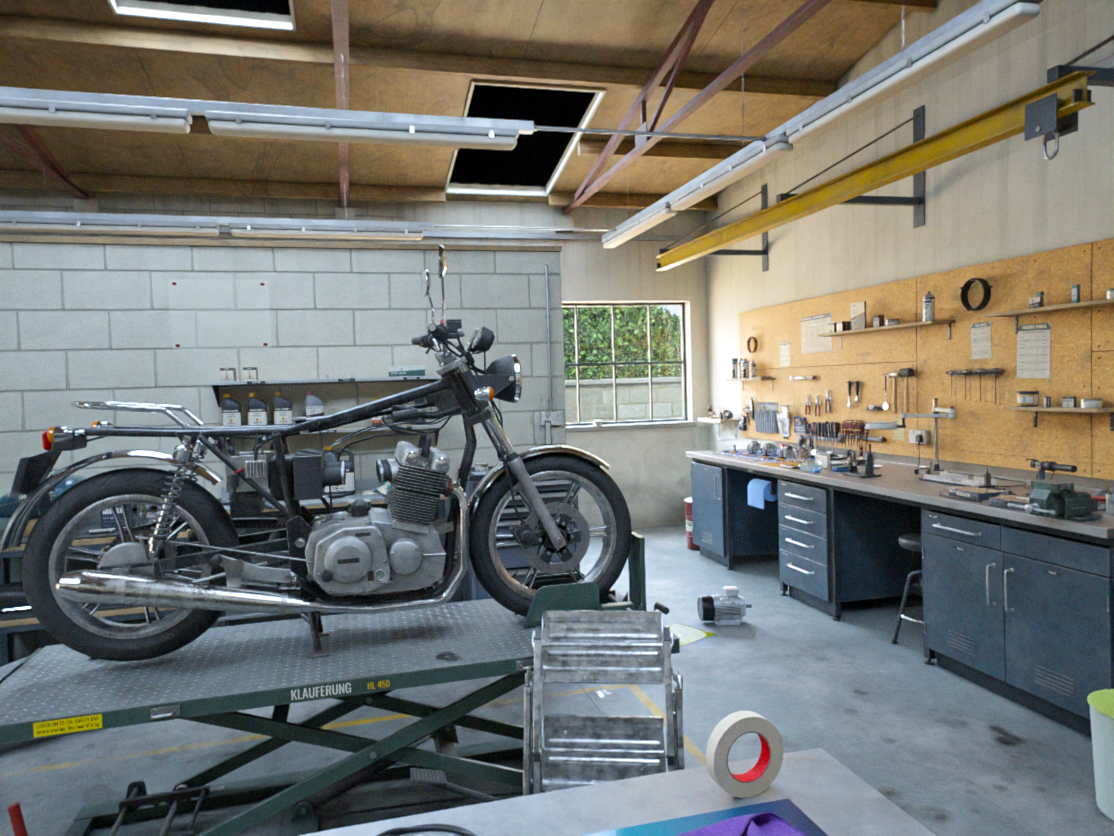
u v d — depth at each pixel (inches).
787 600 210.71
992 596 143.85
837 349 237.76
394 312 193.82
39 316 174.62
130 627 103.86
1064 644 130.06
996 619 143.24
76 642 100.93
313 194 273.29
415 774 96.42
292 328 187.87
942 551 155.27
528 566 202.02
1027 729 132.40
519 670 102.75
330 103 225.61
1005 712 139.02
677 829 45.73
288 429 105.22
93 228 229.98
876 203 200.00
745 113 249.64
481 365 199.76
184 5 185.71
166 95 216.32
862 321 220.06
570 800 49.48
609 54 212.39
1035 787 114.27
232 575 101.74
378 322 192.91
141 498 102.60
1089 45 158.10
